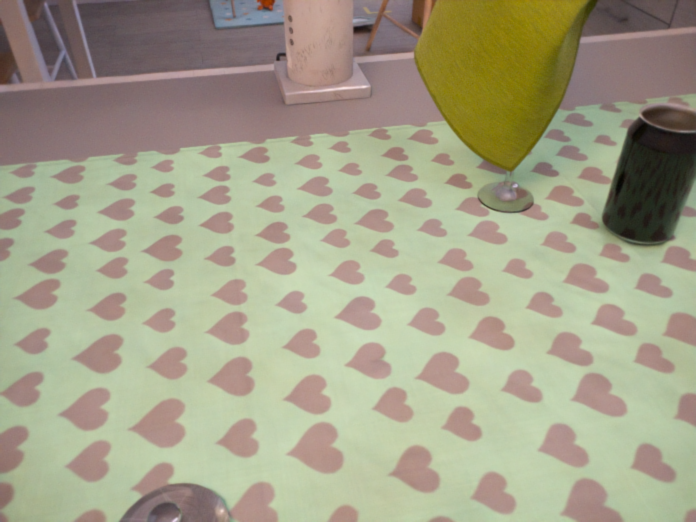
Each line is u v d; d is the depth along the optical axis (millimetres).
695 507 383
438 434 424
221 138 763
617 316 515
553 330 502
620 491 391
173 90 875
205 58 3161
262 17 3624
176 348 487
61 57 2635
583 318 513
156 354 482
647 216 563
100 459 410
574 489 392
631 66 940
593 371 468
